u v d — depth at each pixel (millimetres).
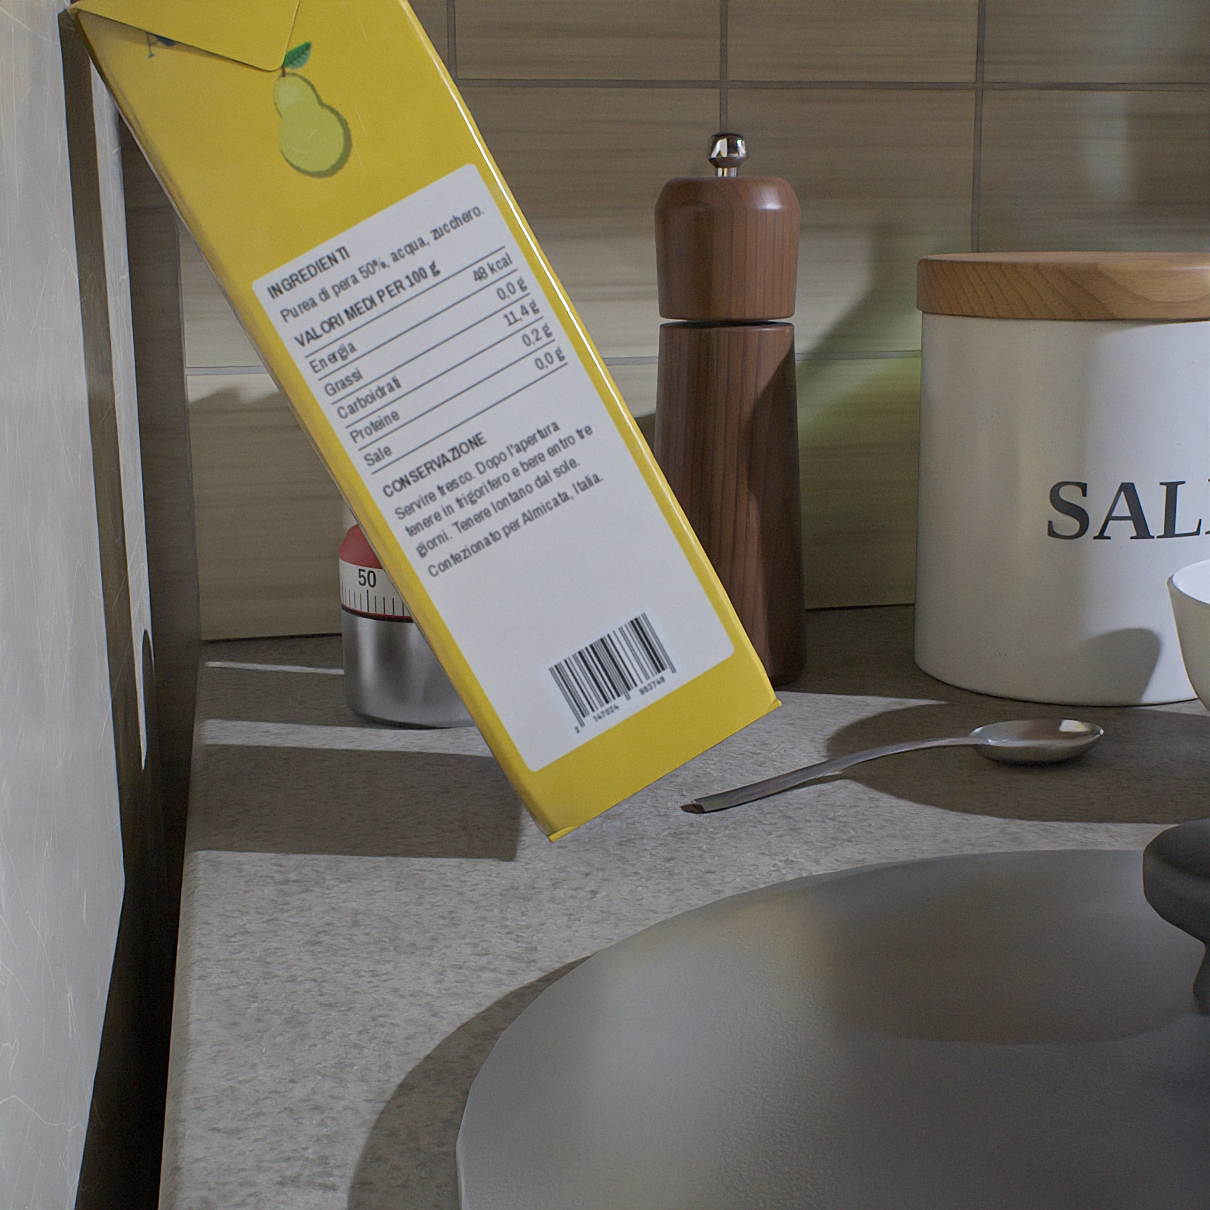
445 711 581
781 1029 313
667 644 462
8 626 280
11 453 294
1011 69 717
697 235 599
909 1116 279
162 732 712
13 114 321
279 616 703
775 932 363
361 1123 335
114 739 472
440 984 394
